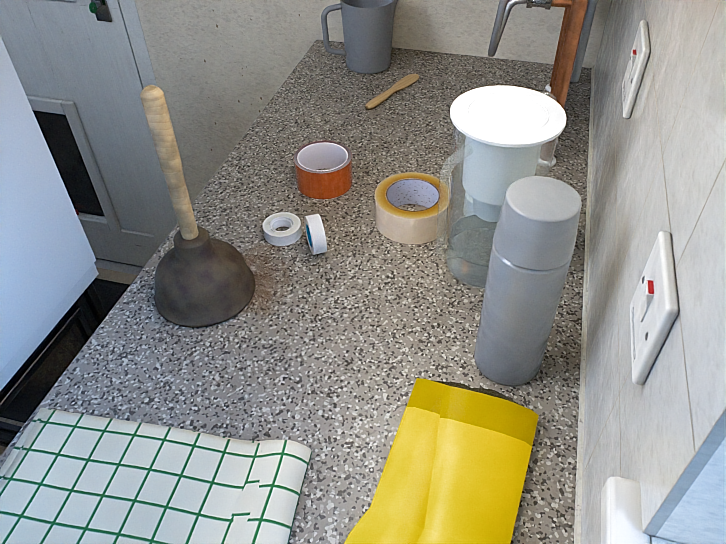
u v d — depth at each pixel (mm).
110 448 684
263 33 1464
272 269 893
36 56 1703
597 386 660
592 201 963
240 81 1571
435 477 624
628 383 528
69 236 908
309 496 649
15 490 651
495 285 654
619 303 624
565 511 633
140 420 718
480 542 580
